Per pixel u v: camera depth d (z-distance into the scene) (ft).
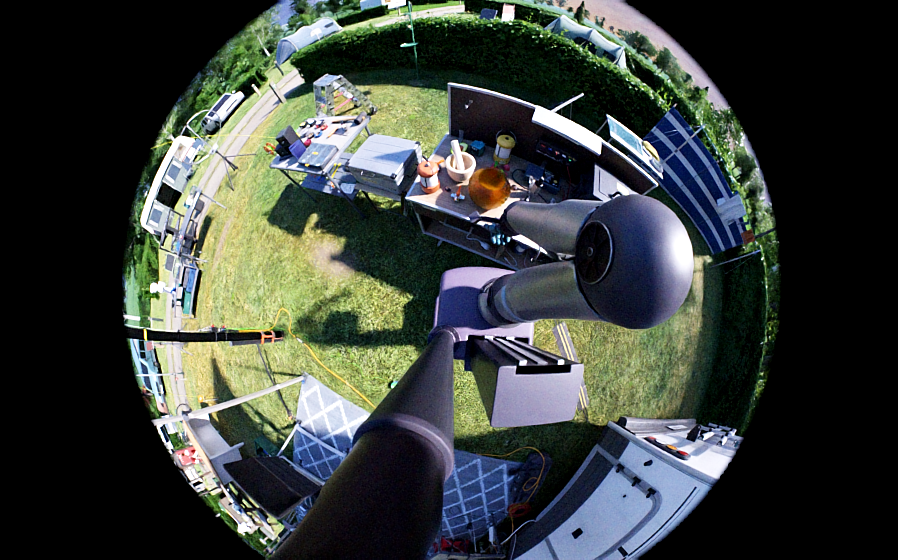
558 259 0.752
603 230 0.316
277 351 4.814
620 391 4.542
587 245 0.373
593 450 3.101
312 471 4.093
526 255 4.166
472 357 1.807
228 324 4.877
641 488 1.079
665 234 0.216
